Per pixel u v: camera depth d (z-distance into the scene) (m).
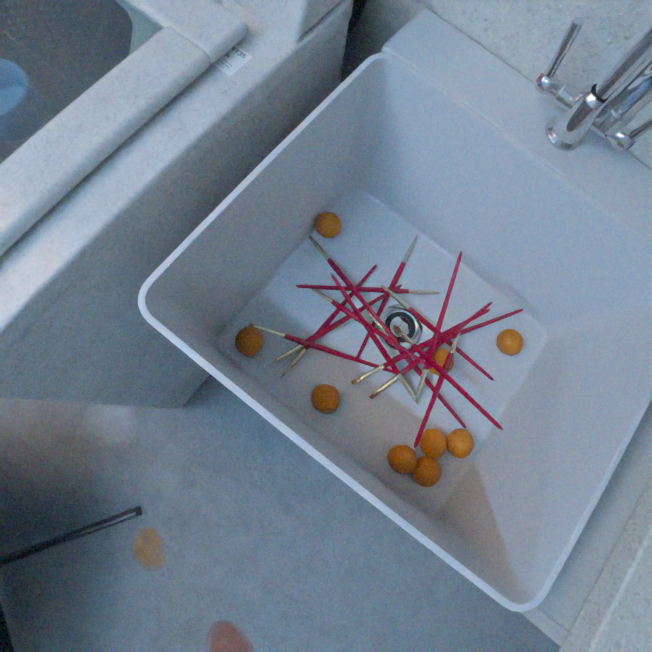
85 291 0.475
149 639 1.112
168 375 0.936
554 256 0.676
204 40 0.468
